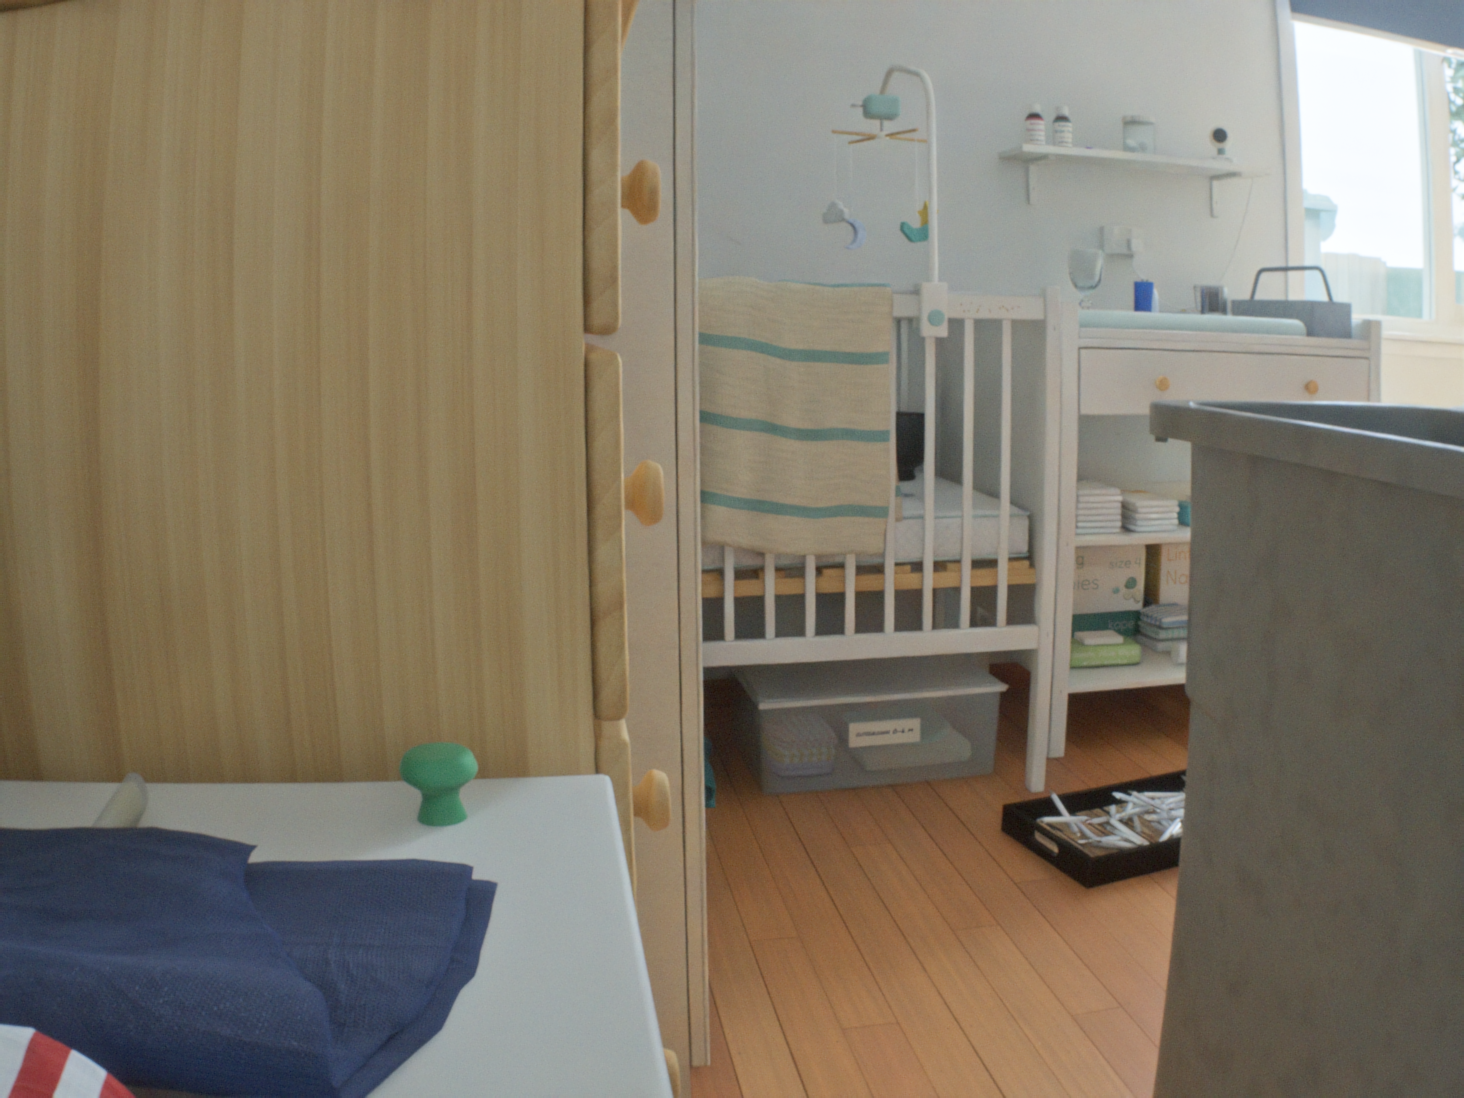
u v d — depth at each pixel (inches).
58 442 21.64
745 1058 62.69
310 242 21.91
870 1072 61.07
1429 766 21.96
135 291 21.47
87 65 20.56
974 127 120.82
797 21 116.46
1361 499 24.04
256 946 14.69
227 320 21.87
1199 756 32.17
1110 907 78.86
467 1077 13.19
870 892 82.92
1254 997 28.69
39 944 13.76
